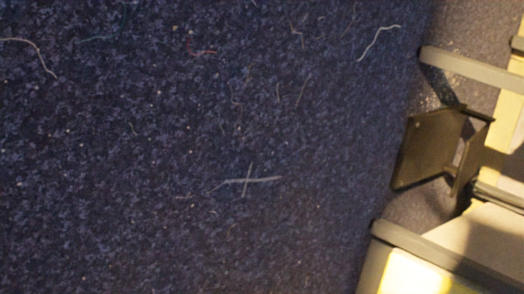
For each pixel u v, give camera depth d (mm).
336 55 1615
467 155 1943
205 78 1349
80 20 1099
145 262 1436
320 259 1938
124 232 1359
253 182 1585
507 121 2370
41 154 1149
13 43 1031
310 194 1769
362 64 1704
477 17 2035
